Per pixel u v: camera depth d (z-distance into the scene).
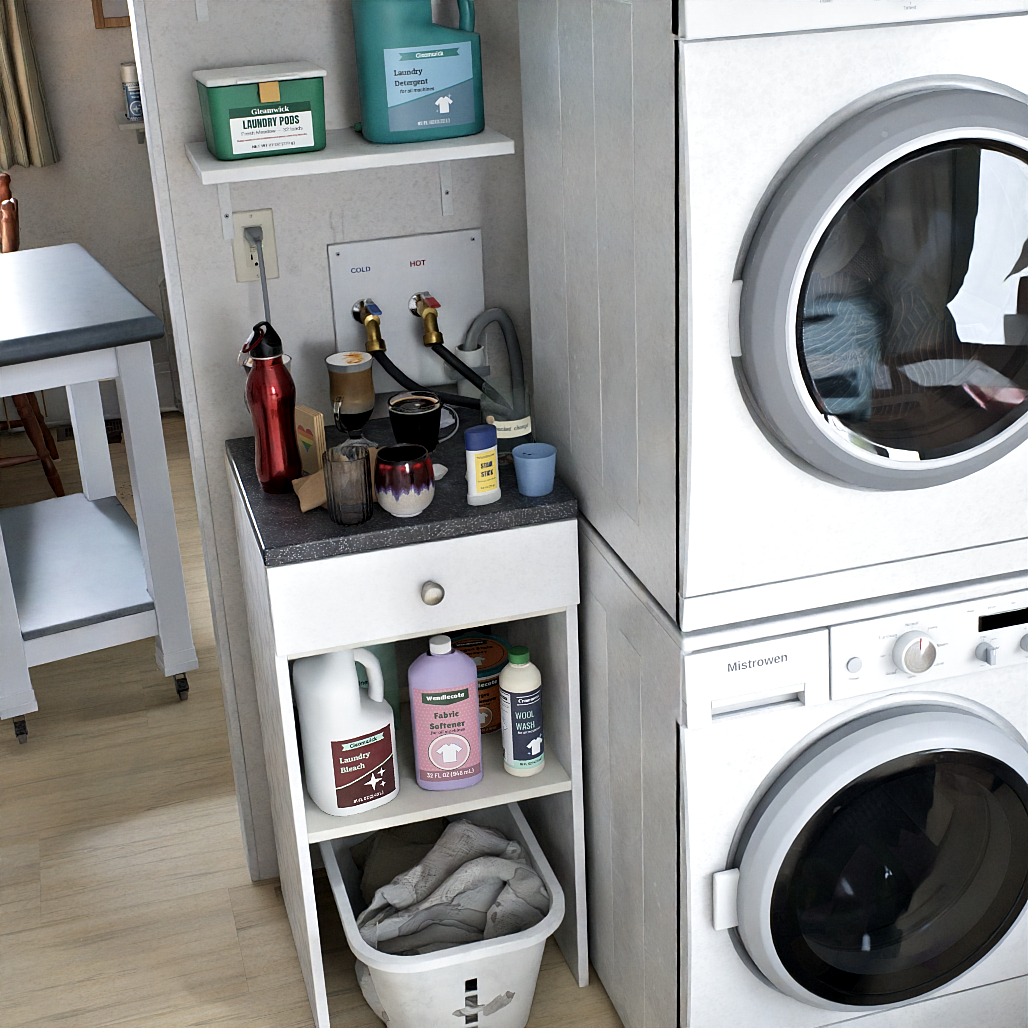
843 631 1.996
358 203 2.486
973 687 2.094
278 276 2.489
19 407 4.536
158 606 3.425
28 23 4.711
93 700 3.558
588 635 2.334
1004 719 2.125
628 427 2.006
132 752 3.345
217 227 2.437
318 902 2.843
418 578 2.206
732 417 1.810
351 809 2.369
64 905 2.868
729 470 1.838
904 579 1.992
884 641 2.018
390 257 2.517
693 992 2.130
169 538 3.382
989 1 1.717
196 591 4.056
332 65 2.394
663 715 2.051
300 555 2.138
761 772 2.037
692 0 1.625
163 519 3.360
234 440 2.513
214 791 3.193
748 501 1.865
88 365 3.191
